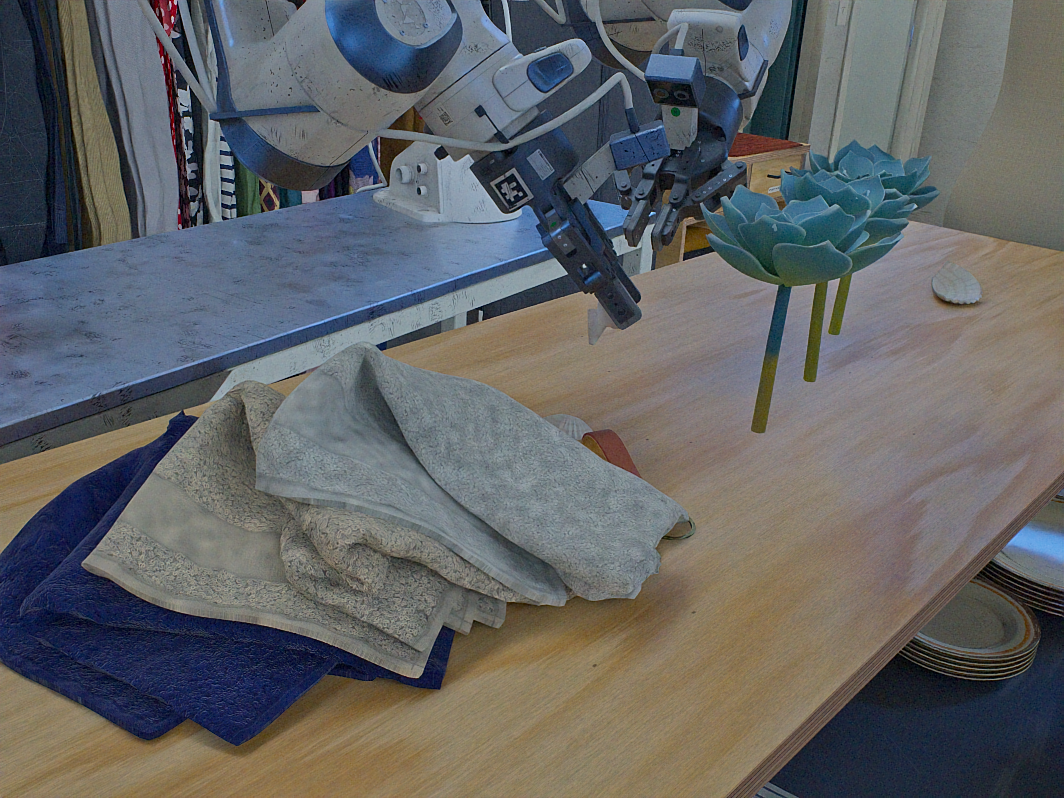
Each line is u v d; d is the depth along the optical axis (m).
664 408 0.864
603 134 2.133
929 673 1.159
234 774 0.464
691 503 0.715
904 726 1.076
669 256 3.119
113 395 0.825
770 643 0.571
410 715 0.505
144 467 0.598
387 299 1.063
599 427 0.823
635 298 0.851
